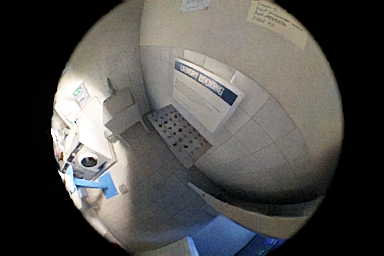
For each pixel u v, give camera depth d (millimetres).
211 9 97
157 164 1284
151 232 457
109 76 615
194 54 310
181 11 140
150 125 1656
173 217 801
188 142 592
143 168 1174
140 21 290
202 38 234
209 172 1065
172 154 1450
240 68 231
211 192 1191
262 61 161
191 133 636
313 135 97
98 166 657
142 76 1089
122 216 444
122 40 374
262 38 105
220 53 241
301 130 145
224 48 217
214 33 190
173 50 370
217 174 897
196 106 503
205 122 524
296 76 97
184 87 485
